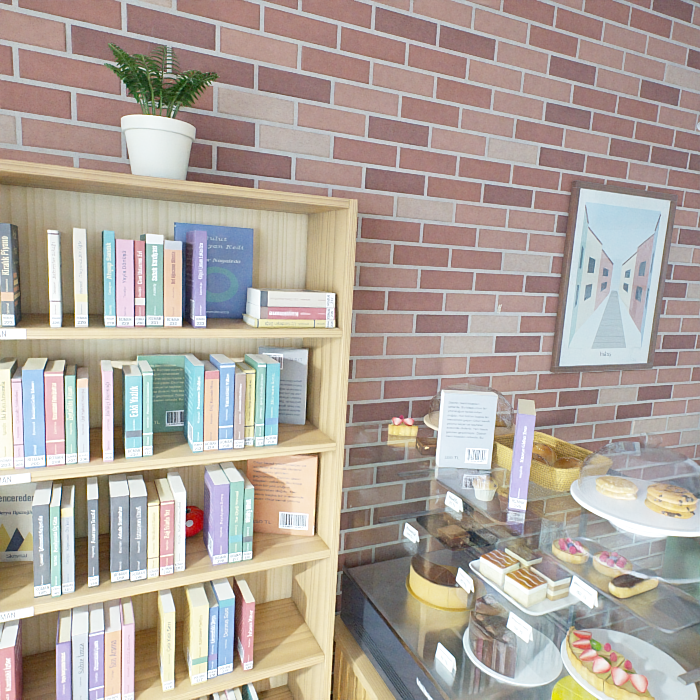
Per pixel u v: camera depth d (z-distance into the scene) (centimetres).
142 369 126.9
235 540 140.5
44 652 150.9
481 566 151.8
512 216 194.6
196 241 124.2
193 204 148.3
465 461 140.3
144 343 148.8
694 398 254.8
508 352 204.3
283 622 167.8
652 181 220.6
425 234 181.1
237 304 149.6
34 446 117.7
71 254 138.2
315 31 155.6
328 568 152.1
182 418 147.4
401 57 167.5
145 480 154.9
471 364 197.7
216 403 133.0
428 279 184.3
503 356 203.5
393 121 169.8
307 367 159.2
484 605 152.4
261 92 152.4
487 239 191.7
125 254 119.1
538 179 196.8
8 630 127.7
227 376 132.9
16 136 130.9
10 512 135.1
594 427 230.3
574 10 191.7
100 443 135.3
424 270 183.2
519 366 207.4
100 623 133.2
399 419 167.3
